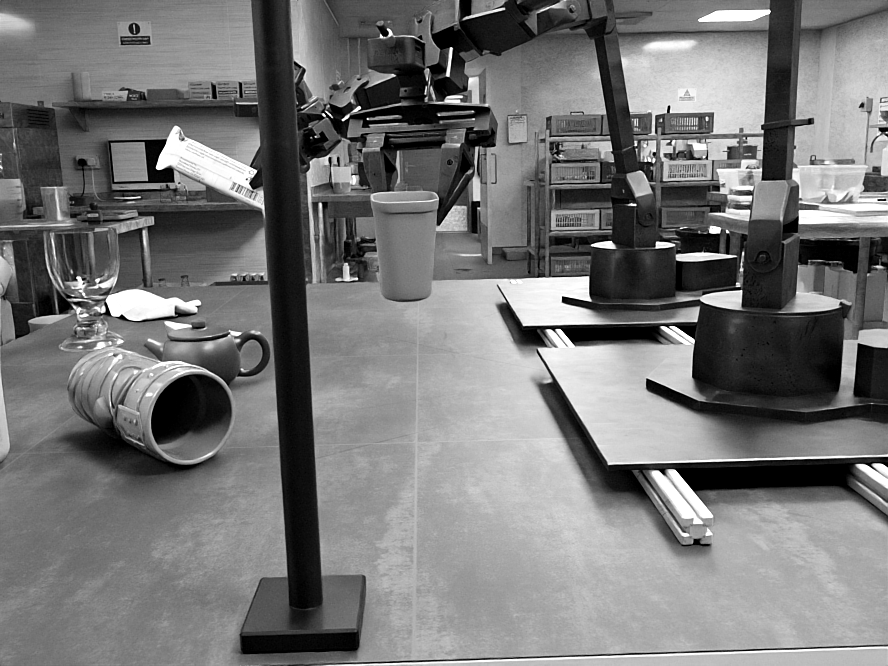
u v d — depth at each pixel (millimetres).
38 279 5188
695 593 482
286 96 399
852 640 433
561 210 7309
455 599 481
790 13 715
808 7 8214
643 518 582
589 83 9774
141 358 747
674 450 637
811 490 624
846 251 5078
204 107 5561
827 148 9675
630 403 759
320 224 5970
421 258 810
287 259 412
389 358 1064
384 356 1076
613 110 1233
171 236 5724
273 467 694
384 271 819
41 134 5286
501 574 509
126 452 738
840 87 9344
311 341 1174
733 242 3331
